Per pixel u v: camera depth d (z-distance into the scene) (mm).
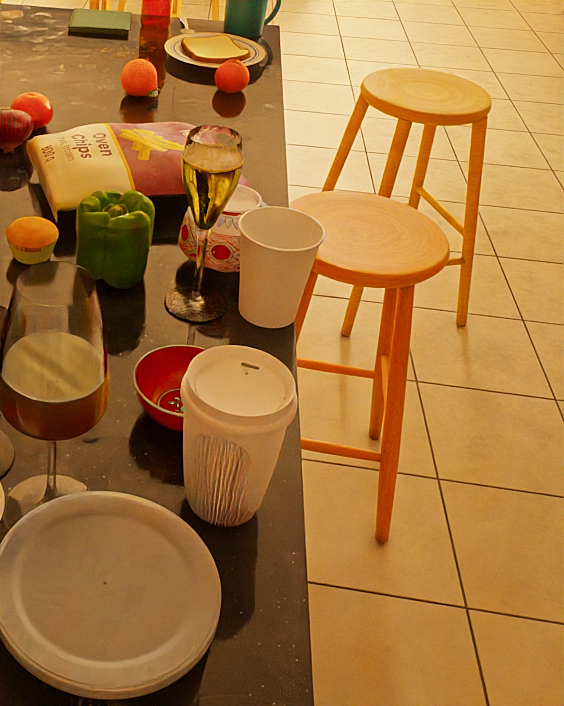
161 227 1149
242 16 1741
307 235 972
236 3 1734
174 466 800
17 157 1307
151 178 1152
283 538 735
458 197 3120
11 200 1199
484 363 2353
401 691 1578
